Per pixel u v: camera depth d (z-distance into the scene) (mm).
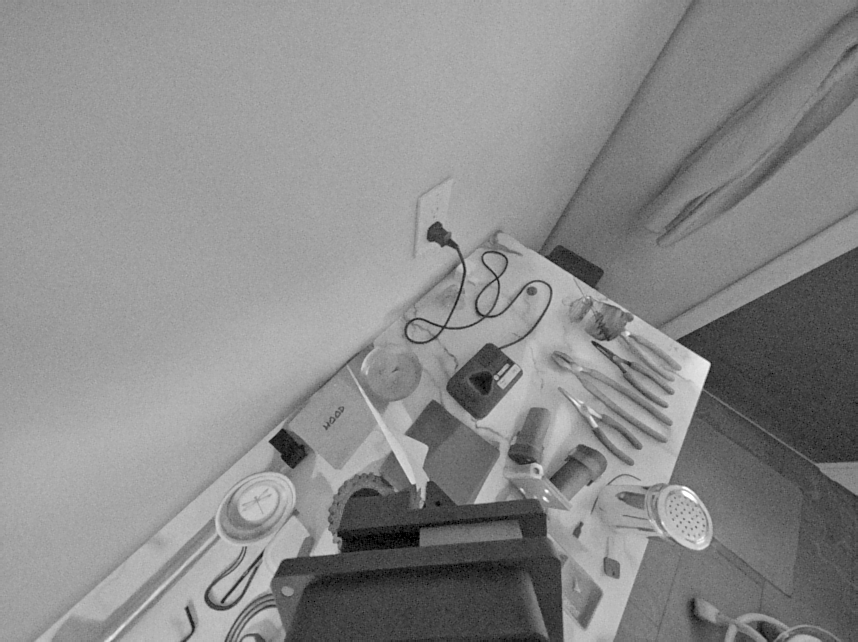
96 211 154
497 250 730
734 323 1276
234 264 236
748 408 1477
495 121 409
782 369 1274
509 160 534
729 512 1285
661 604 1112
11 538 236
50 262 153
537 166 683
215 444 376
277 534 389
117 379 220
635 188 1206
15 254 141
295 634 90
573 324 637
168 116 152
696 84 922
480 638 84
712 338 1378
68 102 126
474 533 114
